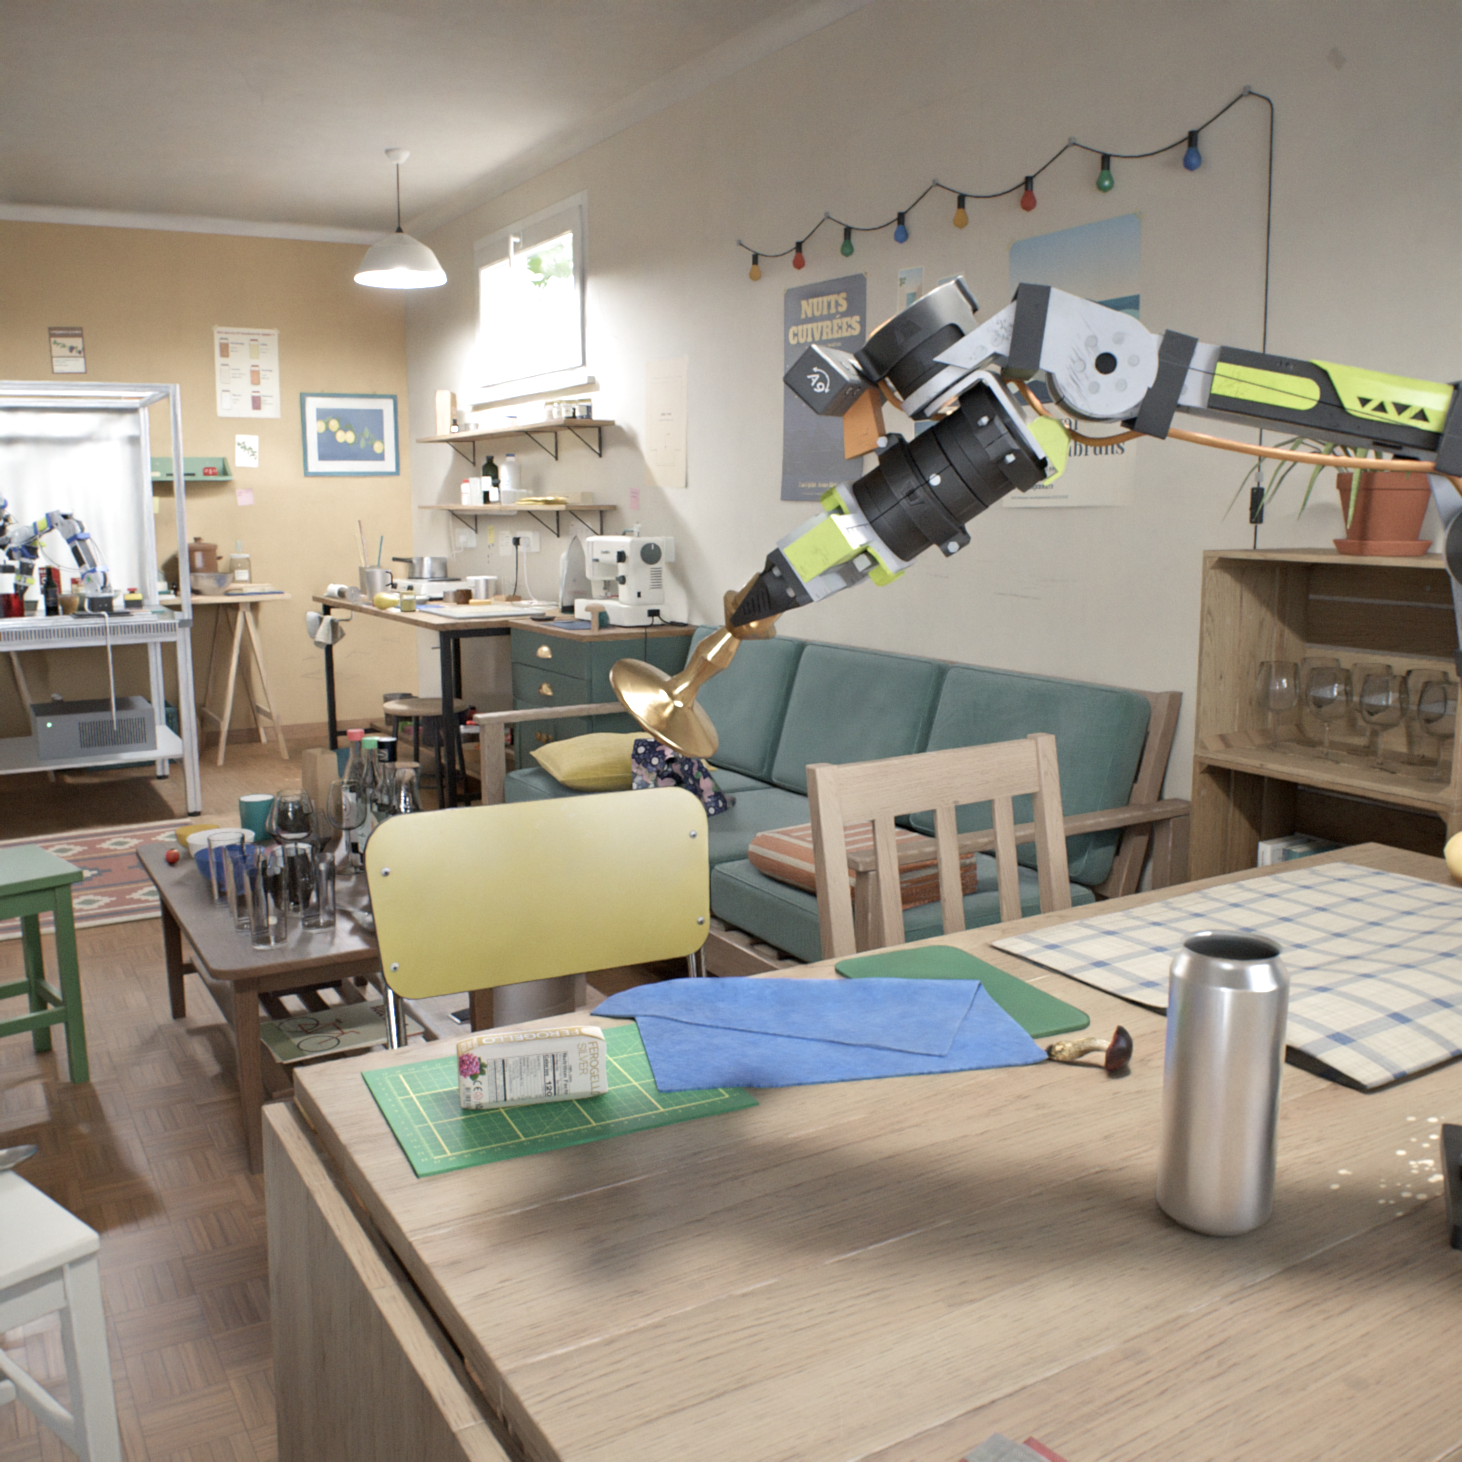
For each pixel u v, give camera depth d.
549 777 3.835
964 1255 0.763
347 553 6.883
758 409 4.099
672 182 4.425
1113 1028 1.092
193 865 2.932
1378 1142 0.887
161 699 5.802
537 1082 0.944
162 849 3.067
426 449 6.741
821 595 0.763
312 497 6.756
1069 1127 0.919
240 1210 2.269
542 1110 0.946
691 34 3.893
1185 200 2.678
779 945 2.721
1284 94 2.458
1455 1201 0.777
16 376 6.009
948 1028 1.070
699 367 4.378
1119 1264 0.751
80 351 6.128
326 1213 0.857
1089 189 2.892
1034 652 3.171
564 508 4.850
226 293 6.416
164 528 6.422
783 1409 0.631
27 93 4.292
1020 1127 0.920
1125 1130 0.913
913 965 1.232
